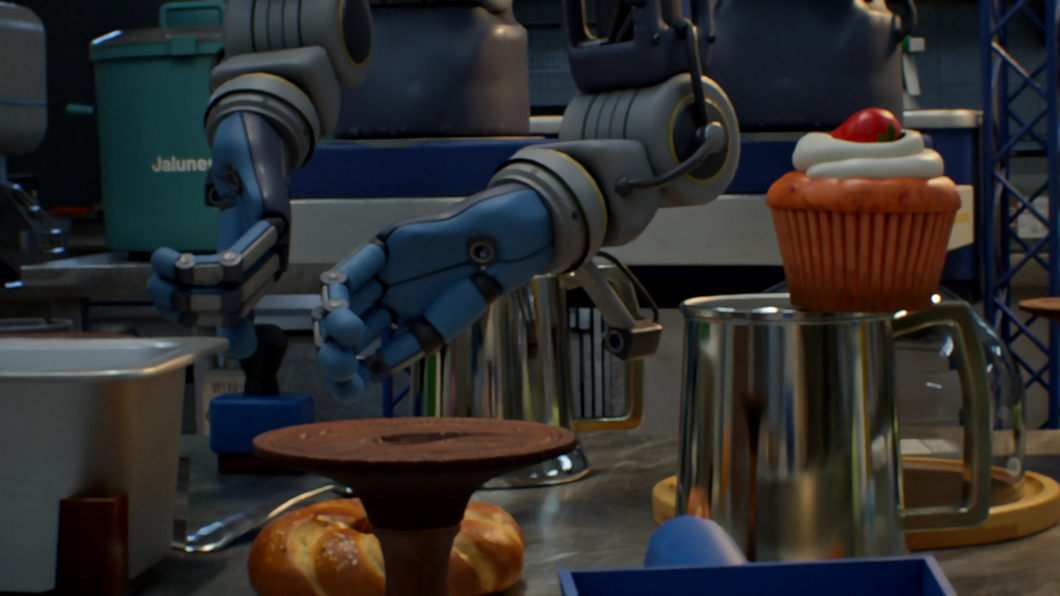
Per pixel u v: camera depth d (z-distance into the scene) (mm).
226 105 1213
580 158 1096
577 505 1112
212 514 1098
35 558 861
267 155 1188
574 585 419
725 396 849
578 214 1077
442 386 1180
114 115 2792
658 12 1118
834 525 840
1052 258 1694
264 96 1212
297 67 1227
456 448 686
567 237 1077
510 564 877
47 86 6252
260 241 1149
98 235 4957
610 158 1091
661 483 1082
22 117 3306
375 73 1522
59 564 861
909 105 2659
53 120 6257
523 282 1082
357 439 710
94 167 6255
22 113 3306
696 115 1125
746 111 1432
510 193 1068
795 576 429
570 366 1204
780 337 838
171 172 2751
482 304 1072
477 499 1137
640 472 1223
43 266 2722
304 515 885
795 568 429
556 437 708
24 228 3251
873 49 1430
